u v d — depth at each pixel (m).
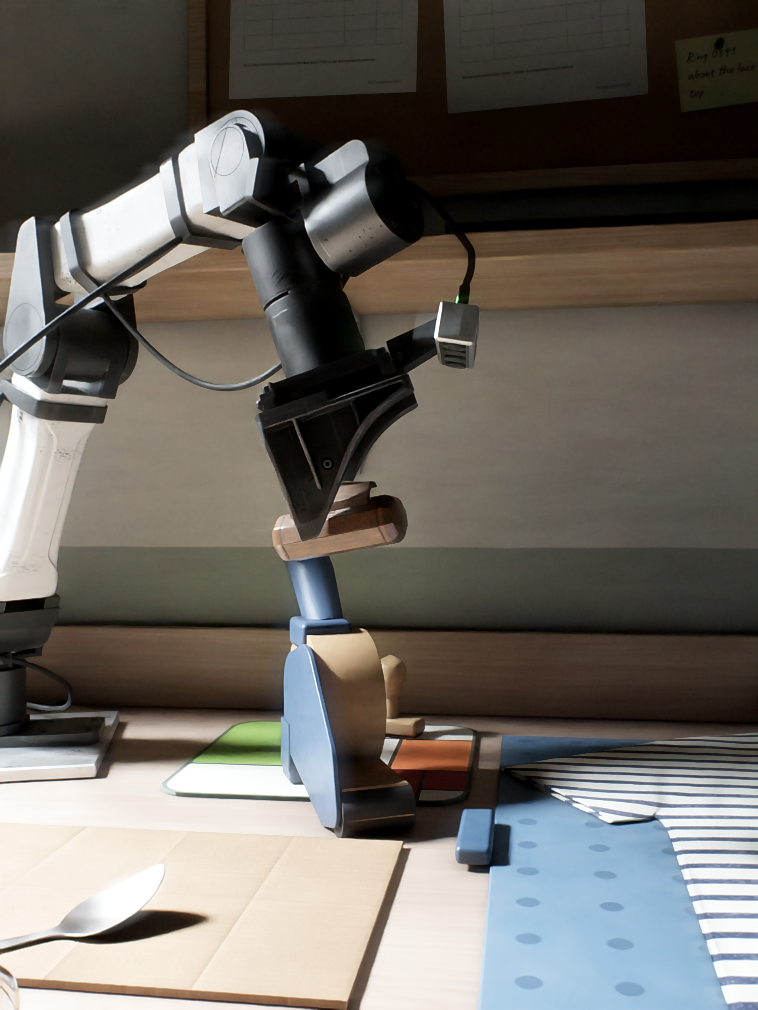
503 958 0.486
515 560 1.061
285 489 0.630
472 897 0.573
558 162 1.040
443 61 1.057
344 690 0.723
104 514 1.129
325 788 0.686
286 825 0.701
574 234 0.819
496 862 0.614
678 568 1.036
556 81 1.039
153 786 0.798
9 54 1.142
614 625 1.046
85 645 1.110
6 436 1.146
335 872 0.600
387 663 0.941
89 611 1.133
